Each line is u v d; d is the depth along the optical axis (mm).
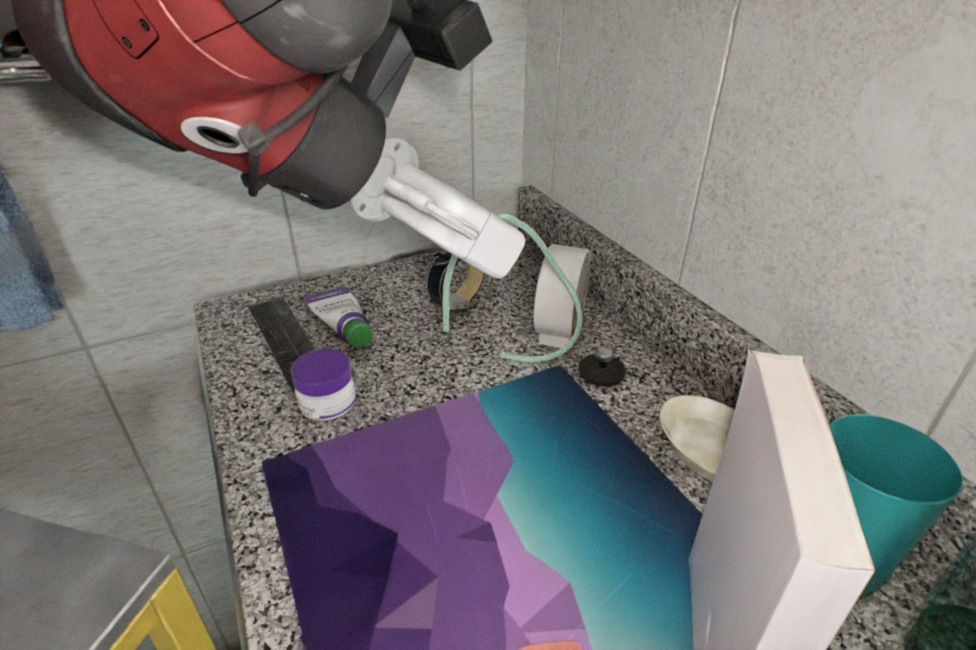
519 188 829
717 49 497
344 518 456
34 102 569
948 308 387
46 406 721
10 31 532
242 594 407
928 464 388
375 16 231
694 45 517
